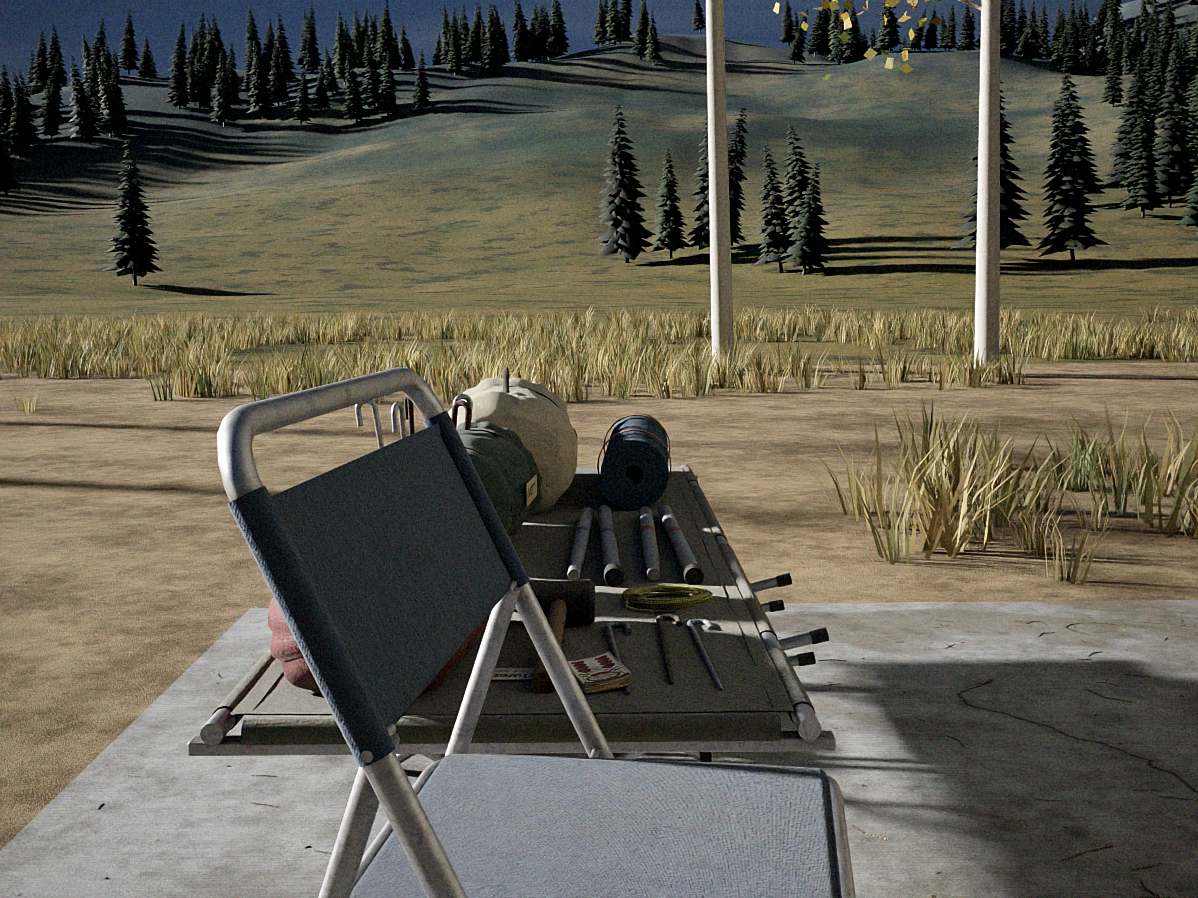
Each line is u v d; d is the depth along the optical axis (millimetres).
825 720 2594
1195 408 8450
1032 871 1932
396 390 1152
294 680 1466
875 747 2444
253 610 3495
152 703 2734
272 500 797
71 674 2944
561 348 11983
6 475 5977
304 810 2177
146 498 5313
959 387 10159
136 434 7526
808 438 7074
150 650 3129
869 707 2670
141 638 3235
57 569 4018
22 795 2253
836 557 4093
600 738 1249
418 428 7704
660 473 2614
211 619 3410
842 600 3552
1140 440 5297
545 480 2559
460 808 1090
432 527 1082
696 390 9584
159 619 3415
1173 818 2115
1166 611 3404
